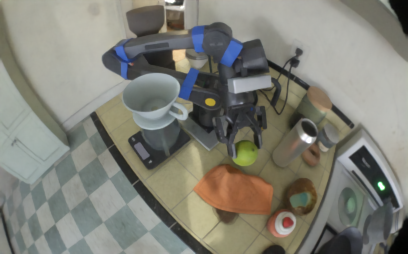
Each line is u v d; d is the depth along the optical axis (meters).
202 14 0.614
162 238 0.973
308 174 0.388
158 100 0.366
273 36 0.456
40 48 0.766
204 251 0.279
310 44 0.363
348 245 0.176
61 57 1.025
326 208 0.307
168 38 0.282
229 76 0.308
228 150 0.348
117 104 0.553
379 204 0.208
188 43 0.281
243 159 0.338
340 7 0.185
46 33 0.731
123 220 1.034
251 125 0.352
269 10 0.394
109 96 1.809
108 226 0.982
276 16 0.392
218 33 0.240
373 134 0.277
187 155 0.435
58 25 0.788
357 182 0.333
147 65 0.387
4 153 0.593
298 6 0.304
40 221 0.811
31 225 0.726
